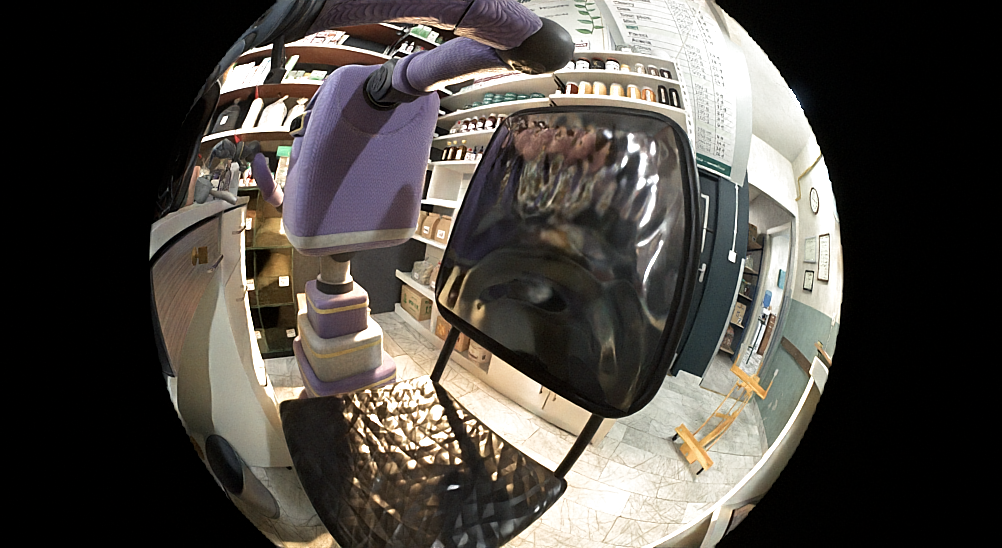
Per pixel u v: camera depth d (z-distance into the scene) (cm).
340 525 7.9
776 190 68.2
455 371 148.4
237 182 33.2
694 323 160.2
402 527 12.9
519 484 25.3
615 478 69.6
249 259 87.0
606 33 87.5
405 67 26.1
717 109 73.3
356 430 27.6
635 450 87.5
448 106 172.0
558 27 13.1
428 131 50.4
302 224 33.7
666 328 21.0
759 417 52.2
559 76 100.3
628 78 75.4
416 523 14.4
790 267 66.6
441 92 143.0
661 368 20.7
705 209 152.4
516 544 36.5
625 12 49.5
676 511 28.6
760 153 73.9
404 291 196.6
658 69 65.2
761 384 80.9
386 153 43.5
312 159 30.4
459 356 156.1
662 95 65.0
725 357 211.1
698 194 19.2
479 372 145.6
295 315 131.1
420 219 181.6
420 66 24.7
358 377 59.5
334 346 52.7
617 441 97.5
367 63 93.3
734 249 127.9
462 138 150.5
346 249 45.3
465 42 18.5
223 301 22.1
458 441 32.9
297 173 30.9
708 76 52.6
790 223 63.6
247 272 79.1
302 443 18.4
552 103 106.7
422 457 27.4
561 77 100.8
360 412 31.9
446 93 144.7
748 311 188.2
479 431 36.3
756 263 182.9
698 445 63.8
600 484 67.5
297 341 60.7
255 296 76.7
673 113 65.2
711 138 104.0
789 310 62.6
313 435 21.5
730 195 123.3
